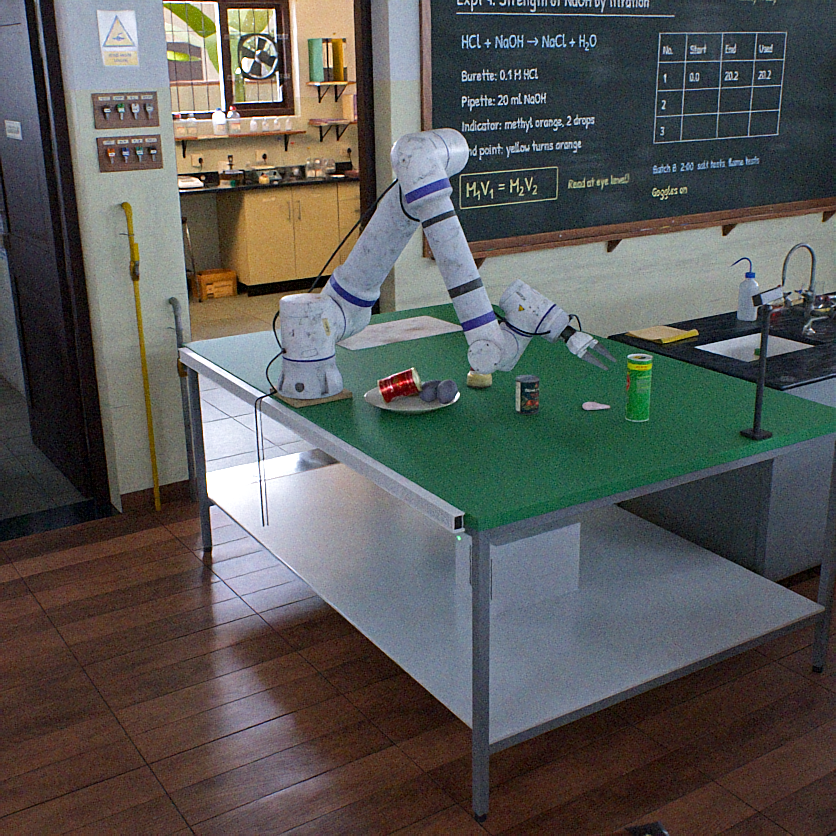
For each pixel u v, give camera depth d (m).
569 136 5.320
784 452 2.927
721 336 3.982
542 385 3.366
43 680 3.327
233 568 4.040
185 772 2.885
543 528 3.243
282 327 3.201
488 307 2.980
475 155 5.046
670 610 3.216
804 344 3.938
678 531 3.937
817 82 6.201
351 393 3.271
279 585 3.904
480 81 4.957
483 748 2.613
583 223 5.512
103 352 4.337
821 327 4.072
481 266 5.246
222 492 4.152
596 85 5.331
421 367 3.584
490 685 2.848
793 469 3.569
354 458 2.812
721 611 3.205
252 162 8.951
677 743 2.971
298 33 8.883
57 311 4.500
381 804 2.749
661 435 2.907
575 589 3.346
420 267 5.054
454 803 2.748
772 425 2.971
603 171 5.497
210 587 3.897
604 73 5.339
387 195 3.138
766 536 3.574
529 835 2.630
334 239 8.903
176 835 2.650
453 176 5.009
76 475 4.754
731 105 5.873
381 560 3.567
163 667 3.389
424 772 2.870
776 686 3.231
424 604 3.275
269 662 3.405
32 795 2.804
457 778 2.843
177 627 3.625
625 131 5.509
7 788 2.833
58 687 3.288
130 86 4.121
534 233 5.355
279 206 8.559
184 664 3.402
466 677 2.886
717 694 3.195
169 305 4.430
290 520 3.889
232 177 8.332
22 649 3.506
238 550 4.188
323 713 3.135
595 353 3.717
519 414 3.097
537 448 2.827
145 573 4.012
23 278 4.907
